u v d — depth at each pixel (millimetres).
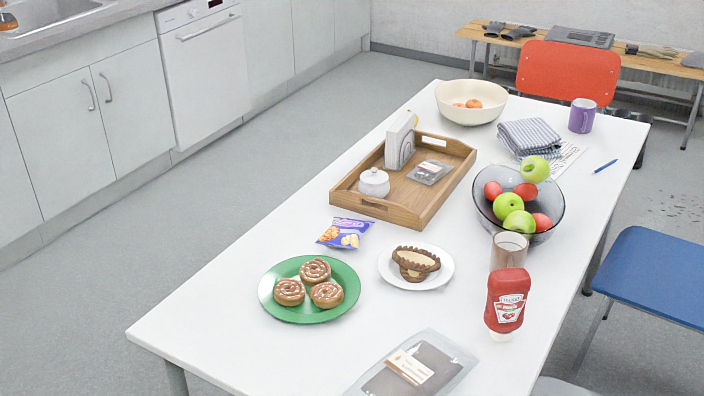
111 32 2776
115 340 2371
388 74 4481
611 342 2340
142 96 3029
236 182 3296
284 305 1422
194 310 1433
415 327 1382
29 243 2789
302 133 3745
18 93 2487
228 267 1558
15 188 2583
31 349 2338
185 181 3309
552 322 1391
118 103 2917
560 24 4055
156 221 3010
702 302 1856
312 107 4041
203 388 2180
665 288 1910
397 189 1830
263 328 1384
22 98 2501
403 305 1440
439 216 1731
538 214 1634
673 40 3762
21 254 2769
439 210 1755
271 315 1417
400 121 1907
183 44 3145
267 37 3730
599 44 3537
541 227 1611
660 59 3484
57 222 2887
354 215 1739
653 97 3748
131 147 3058
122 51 2863
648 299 1867
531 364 1292
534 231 1584
